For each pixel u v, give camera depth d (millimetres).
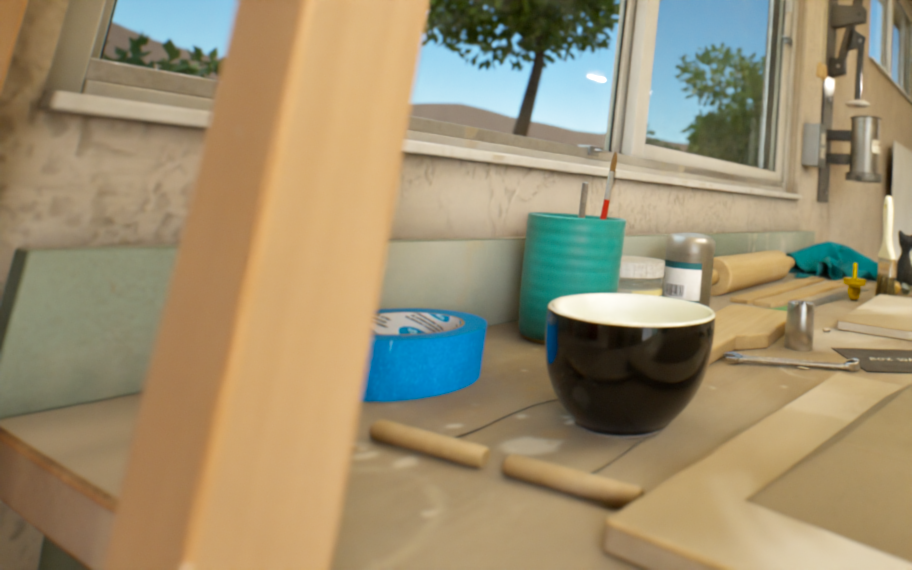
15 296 335
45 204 372
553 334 369
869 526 251
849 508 260
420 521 261
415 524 259
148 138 415
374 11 171
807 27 1694
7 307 336
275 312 148
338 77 162
